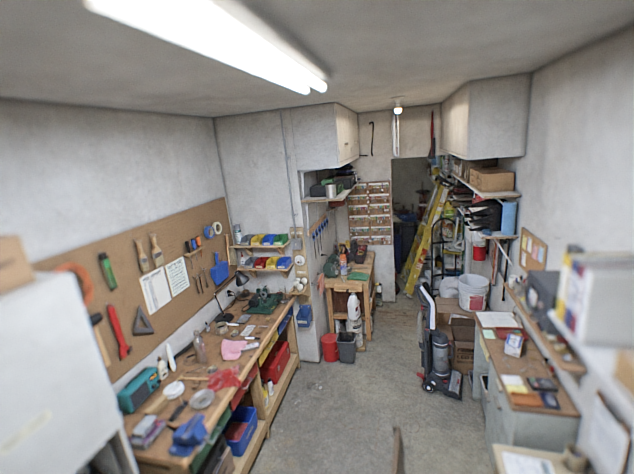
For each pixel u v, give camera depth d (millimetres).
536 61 1749
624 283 1061
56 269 1537
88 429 1325
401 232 5405
